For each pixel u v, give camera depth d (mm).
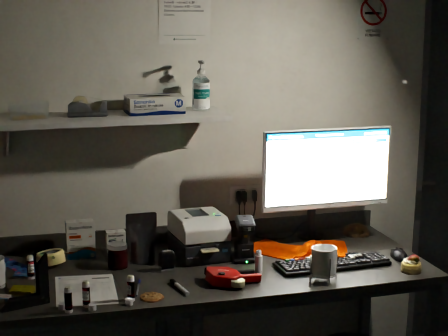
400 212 3831
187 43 3377
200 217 3259
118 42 3298
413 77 3706
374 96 3669
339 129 3365
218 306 2888
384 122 3710
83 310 2781
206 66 3423
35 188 3325
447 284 4295
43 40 3212
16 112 3240
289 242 3531
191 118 3179
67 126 3049
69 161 3342
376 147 3429
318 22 3522
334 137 3364
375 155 3435
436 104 4053
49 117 3152
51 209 3361
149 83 3370
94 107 3326
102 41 3279
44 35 3209
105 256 3327
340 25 3553
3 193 3291
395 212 3824
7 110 3228
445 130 4098
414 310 4270
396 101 3706
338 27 3553
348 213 3733
